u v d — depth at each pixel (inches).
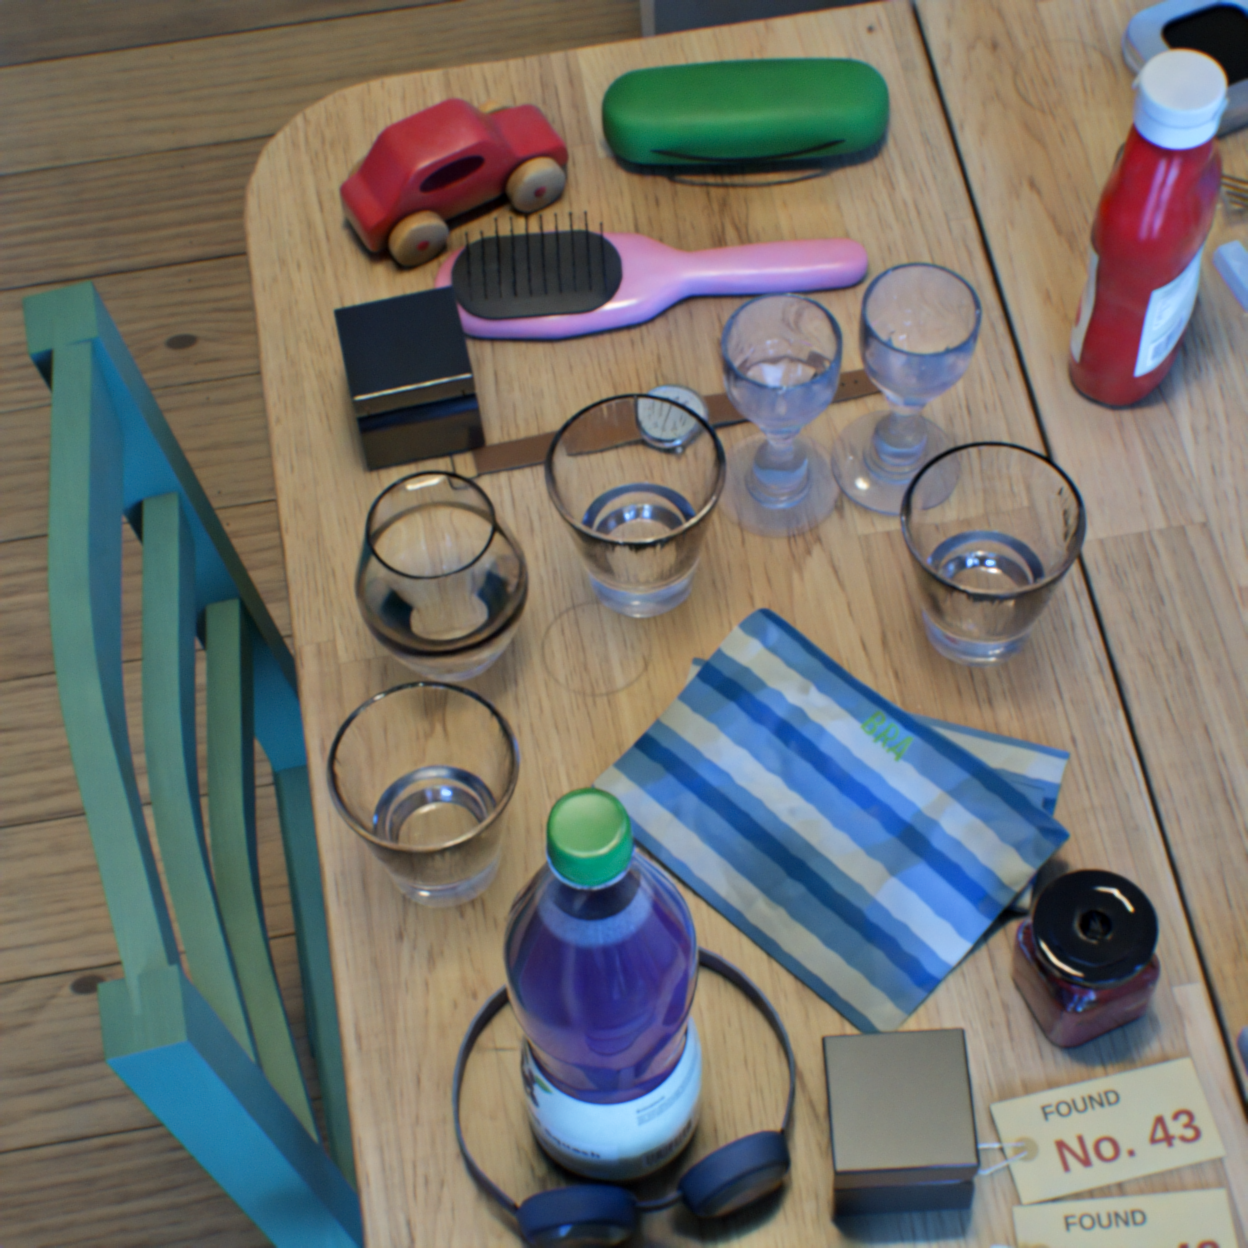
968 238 56.73
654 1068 42.63
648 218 57.37
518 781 50.55
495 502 53.81
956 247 56.62
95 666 45.22
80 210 96.19
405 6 100.77
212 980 47.89
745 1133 46.82
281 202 58.03
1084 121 58.27
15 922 81.83
